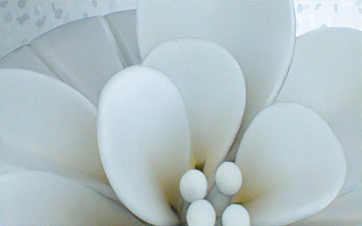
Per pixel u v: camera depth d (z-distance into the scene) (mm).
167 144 89
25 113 96
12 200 85
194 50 96
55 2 173
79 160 97
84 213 89
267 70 98
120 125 82
